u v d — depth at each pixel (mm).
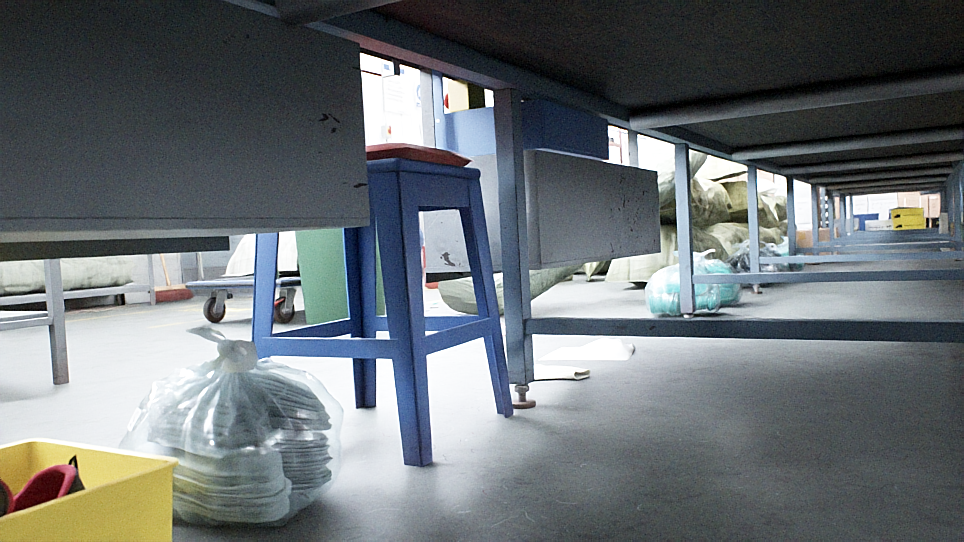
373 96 7817
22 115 617
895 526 790
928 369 1587
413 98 8440
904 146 3298
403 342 1104
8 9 610
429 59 1149
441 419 1372
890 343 1941
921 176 5798
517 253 1410
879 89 1627
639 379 1645
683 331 1267
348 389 1708
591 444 1157
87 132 665
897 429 1150
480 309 1381
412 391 1097
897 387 1435
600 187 1741
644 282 4202
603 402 1440
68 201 649
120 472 790
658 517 849
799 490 911
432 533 837
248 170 825
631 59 1353
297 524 887
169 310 4490
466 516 883
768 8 1079
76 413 1601
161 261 5260
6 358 2604
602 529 823
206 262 5558
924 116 2339
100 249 962
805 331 1172
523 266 1421
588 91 1635
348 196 969
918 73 1597
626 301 3503
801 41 1286
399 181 1110
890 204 11971
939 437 1098
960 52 1440
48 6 638
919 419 1200
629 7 1038
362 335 1504
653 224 2084
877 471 964
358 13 992
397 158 1111
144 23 717
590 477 1001
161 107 731
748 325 1214
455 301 3220
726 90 1711
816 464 1005
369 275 1478
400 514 901
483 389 1626
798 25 1180
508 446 1171
